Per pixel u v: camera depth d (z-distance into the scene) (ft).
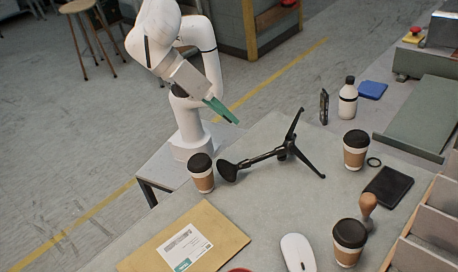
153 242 2.647
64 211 6.634
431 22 4.472
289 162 3.157
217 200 2.924
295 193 2.870
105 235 6.061
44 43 13.847
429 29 4.331
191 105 3.471
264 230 2.633
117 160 7.598
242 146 3.416
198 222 2.702
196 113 3.624
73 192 7.005
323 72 9.280
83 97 9.995
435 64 3.927
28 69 12.071
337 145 3.245
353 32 10.888
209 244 2.532
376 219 2.576
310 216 2.675
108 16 11.427
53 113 9.525
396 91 4.106
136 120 8.710
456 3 4.817
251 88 9.146
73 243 6.020
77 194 6.945
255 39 9.909
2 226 6.551
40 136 8.735
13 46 14.062
